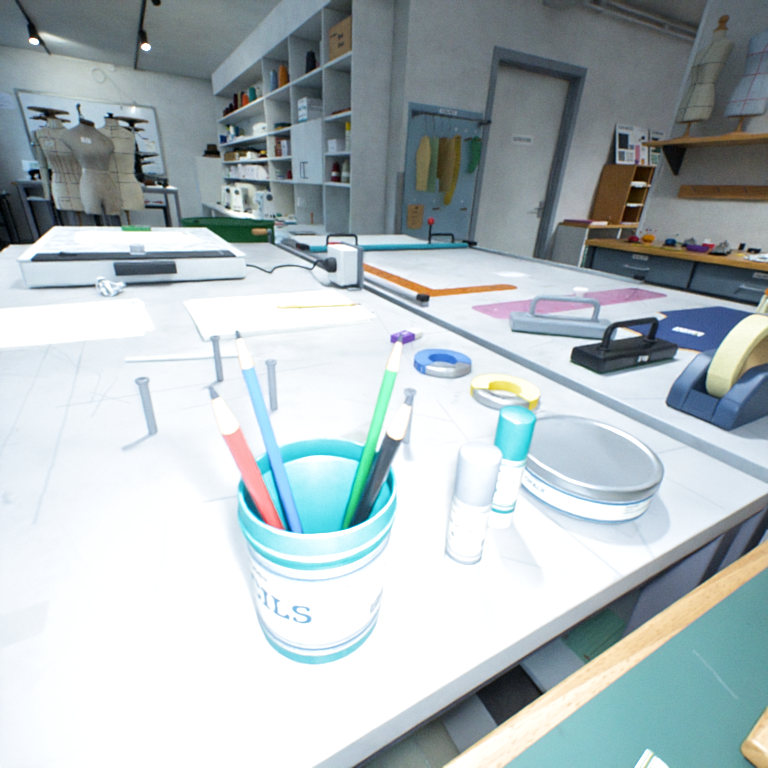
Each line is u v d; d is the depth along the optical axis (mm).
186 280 1030
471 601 264
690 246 2294
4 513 314
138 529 305
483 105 3314
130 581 266
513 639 244
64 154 3959
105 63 6506
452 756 665
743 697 242
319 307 812
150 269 933
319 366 589
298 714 205
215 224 2558
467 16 2994
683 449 437
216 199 7489
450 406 499
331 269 1012
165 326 712
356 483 239
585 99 3759
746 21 2301
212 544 295
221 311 756
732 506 360
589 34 3521
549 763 209
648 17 3681
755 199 2360
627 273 2503
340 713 206
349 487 261
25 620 242
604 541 316
